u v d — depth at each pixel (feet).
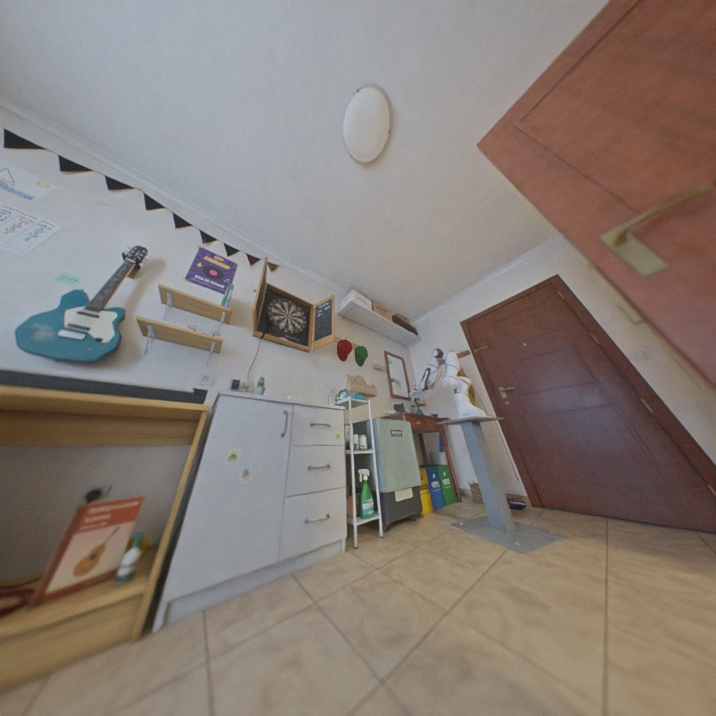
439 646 1.697
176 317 4.179
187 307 4.226
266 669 1.556
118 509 2.221
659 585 2.339
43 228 3.424
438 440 8.021
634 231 1.681
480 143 3.265
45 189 3.648
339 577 2.660
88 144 4.296
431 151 4.565
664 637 1.717
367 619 1.988
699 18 1.688
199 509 2.377
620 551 3.093
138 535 2.164
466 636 1.779
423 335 9.982
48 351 2.789
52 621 1.623
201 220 5.511
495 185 5.193
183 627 1.958
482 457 4.401
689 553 2.983
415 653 1.645
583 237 1.935
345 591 2.393
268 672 1.535
